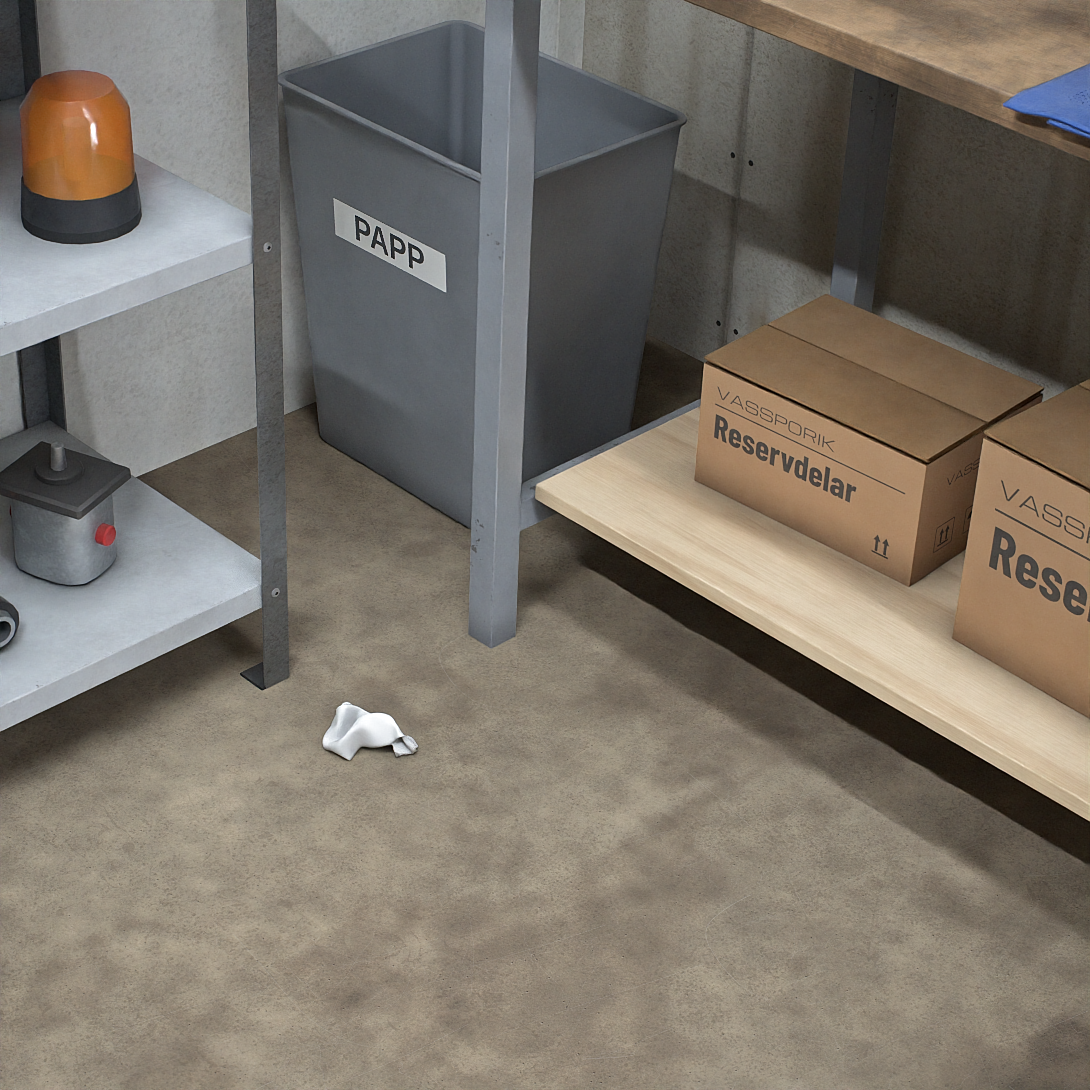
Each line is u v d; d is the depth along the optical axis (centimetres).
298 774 268.3
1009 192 298.5
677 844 261.0
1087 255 293.5
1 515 282.8
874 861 260.0
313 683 282.1
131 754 270.0
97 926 246.9
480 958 245.3
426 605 295.9
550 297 292.0
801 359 275.2
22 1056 231.5
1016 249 300.9
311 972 242.6
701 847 260.8
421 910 250.8
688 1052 235.6
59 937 245.3
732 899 254.1
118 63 287.4
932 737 278.2
